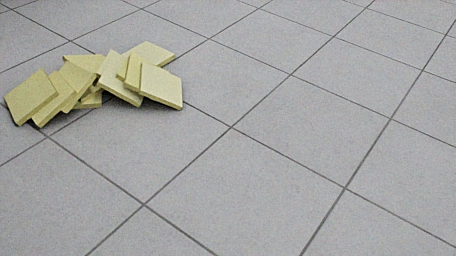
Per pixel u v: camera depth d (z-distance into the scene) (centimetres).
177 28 89.5
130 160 59.3
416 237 52.9
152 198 54.5
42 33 83.9
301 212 54.5
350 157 63.1
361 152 64.1
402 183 59.8
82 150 60.1
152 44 82.1
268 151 62.8
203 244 49.9
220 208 54.1
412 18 101.8
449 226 54.6
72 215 51.6
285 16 97.6
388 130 68.6
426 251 51.4
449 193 59.0
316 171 60.4
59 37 83.2
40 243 48.4
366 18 100.0
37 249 47.8
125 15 92.2
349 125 68.9
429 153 65.1
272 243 50.7
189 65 79.0
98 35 84.9
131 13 93.2
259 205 54.9
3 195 53.1
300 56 84.4
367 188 58.6
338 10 102.2
